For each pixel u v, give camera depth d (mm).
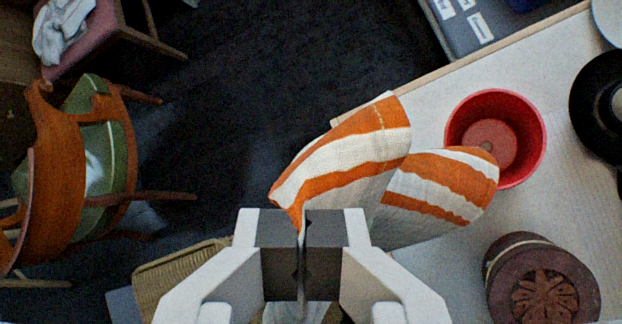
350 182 109
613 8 427
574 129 411
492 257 417
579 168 442
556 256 330
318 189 102
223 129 1675
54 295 2043
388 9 1441
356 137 109
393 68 1420
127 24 1949
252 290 87
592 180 436
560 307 324
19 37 1607
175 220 1739
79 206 1137
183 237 1717
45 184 1010
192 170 1721
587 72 415
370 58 1455
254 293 89
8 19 1582
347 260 86
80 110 1368
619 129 396
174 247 1733
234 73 1674
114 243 1877
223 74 1695
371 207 128
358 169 108
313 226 93
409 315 67
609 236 423
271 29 1621
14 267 1045
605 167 431
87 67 1944
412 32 1402
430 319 66
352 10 1494
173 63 1806
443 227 201
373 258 82
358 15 1484
